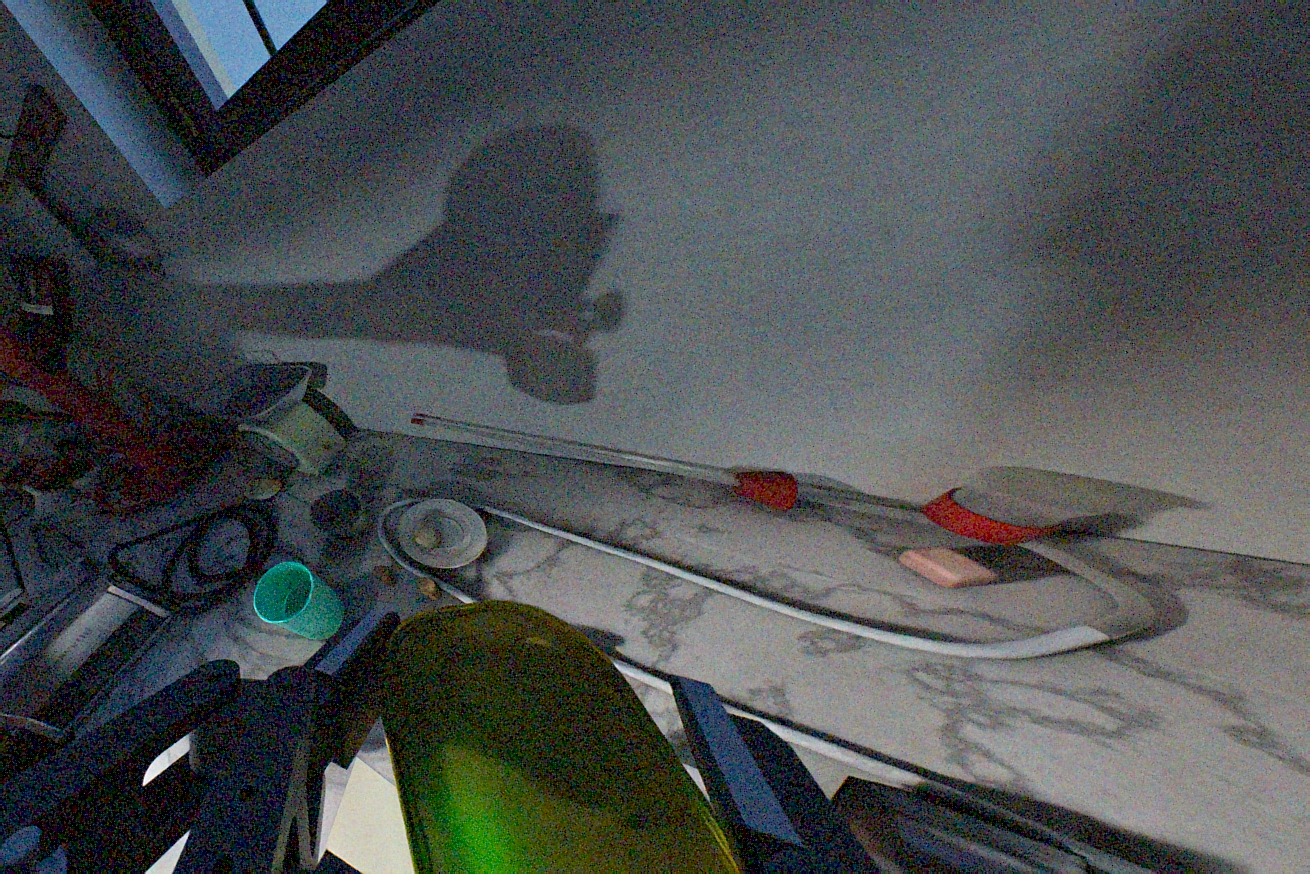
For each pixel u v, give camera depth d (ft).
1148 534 0.849
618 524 1.321
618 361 1.178
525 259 1.077
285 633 1.416
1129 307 0.628
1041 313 0.680
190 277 2.103
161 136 1.714
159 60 1.518
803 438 1.073
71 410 2.511
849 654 0.866
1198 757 0.629
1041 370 0.735
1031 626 0.808
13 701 1.284
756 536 1.138
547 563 1.292
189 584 1.818
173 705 0.245
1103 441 0.769
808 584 0.999
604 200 0.876
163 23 1.399
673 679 0.243
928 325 0.766
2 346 2.208
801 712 0.819
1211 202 0.527
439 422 1.970
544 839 0.220
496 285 1.187
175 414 4.155
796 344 0.906
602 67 0.717
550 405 1.473
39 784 0.193
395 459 2.082
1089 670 0.737
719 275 0.877
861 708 0.795
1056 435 0.798
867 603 0.928
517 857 0.219
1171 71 0.477
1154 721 0.669
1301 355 0.583
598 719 0.243
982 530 0.895
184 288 2.238
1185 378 0.656
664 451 1.364
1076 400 0.743
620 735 0.238
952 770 0.698
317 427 2.177
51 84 1.485
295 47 1.236
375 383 1.989
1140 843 0.589
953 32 0.526
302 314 1.837
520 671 0.275
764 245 0.797
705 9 0.612
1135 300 0.620
